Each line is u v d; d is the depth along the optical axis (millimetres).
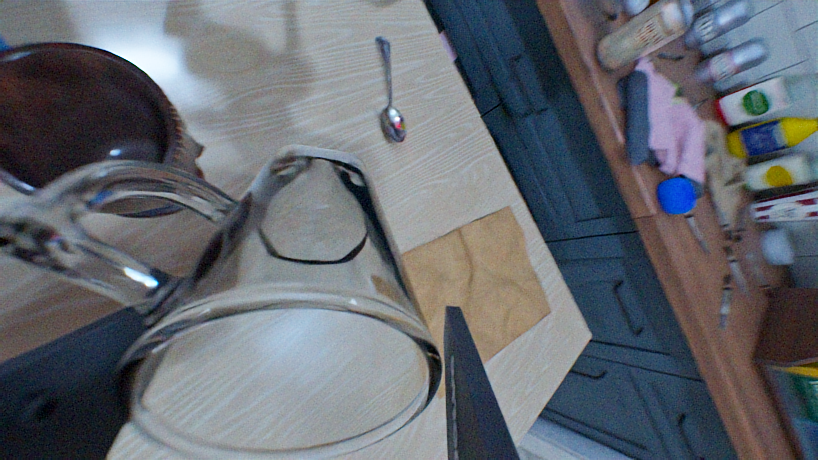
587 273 791
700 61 844
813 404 669
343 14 401
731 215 736
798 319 724
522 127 737
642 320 735
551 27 577
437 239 410
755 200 882
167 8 306
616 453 994
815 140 782
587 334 534
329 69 379
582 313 861
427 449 363
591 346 881
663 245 600
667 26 481
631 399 858
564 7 549
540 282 489
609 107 568
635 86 567
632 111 565
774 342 703
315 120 360
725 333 652
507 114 754
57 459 63
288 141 342
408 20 452
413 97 434
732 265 722
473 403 52
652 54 698
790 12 726
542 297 478
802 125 732
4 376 54
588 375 895
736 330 681
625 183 602
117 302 255
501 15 665
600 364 885
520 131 746
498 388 426
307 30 373
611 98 577
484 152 484
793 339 689
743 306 721
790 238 894
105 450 74
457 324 80
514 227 472
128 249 263
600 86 564
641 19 503
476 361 64
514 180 832
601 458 1001
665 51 737
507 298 445
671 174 628
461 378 62
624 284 729
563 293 520
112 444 75
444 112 457
